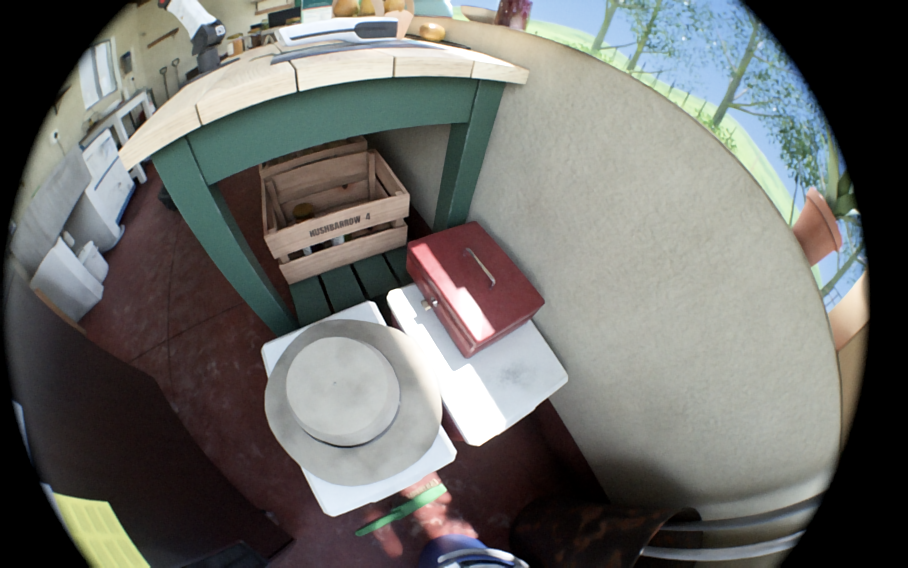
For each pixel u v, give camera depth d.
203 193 0.260
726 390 0.217
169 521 0.183
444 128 0.608
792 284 0.099
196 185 0.243
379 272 0.809
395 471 0.391
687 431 0.291
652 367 0.352
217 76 0.242
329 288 0.759
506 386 0.498
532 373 0.518
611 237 0.356
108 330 0.631
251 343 0.790
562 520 0.449
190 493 0.312
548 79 0.304
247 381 0.724
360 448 0.377
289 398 0.324
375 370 0.362
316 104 0.265
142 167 1.183
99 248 0.775
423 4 0.405
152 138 0.135
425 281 0.527
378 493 0.373
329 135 0.317
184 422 0.593
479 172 0.537
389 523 0.585
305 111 0.265
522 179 0.474
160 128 0.135
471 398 0.479
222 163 0.251
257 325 0.826
